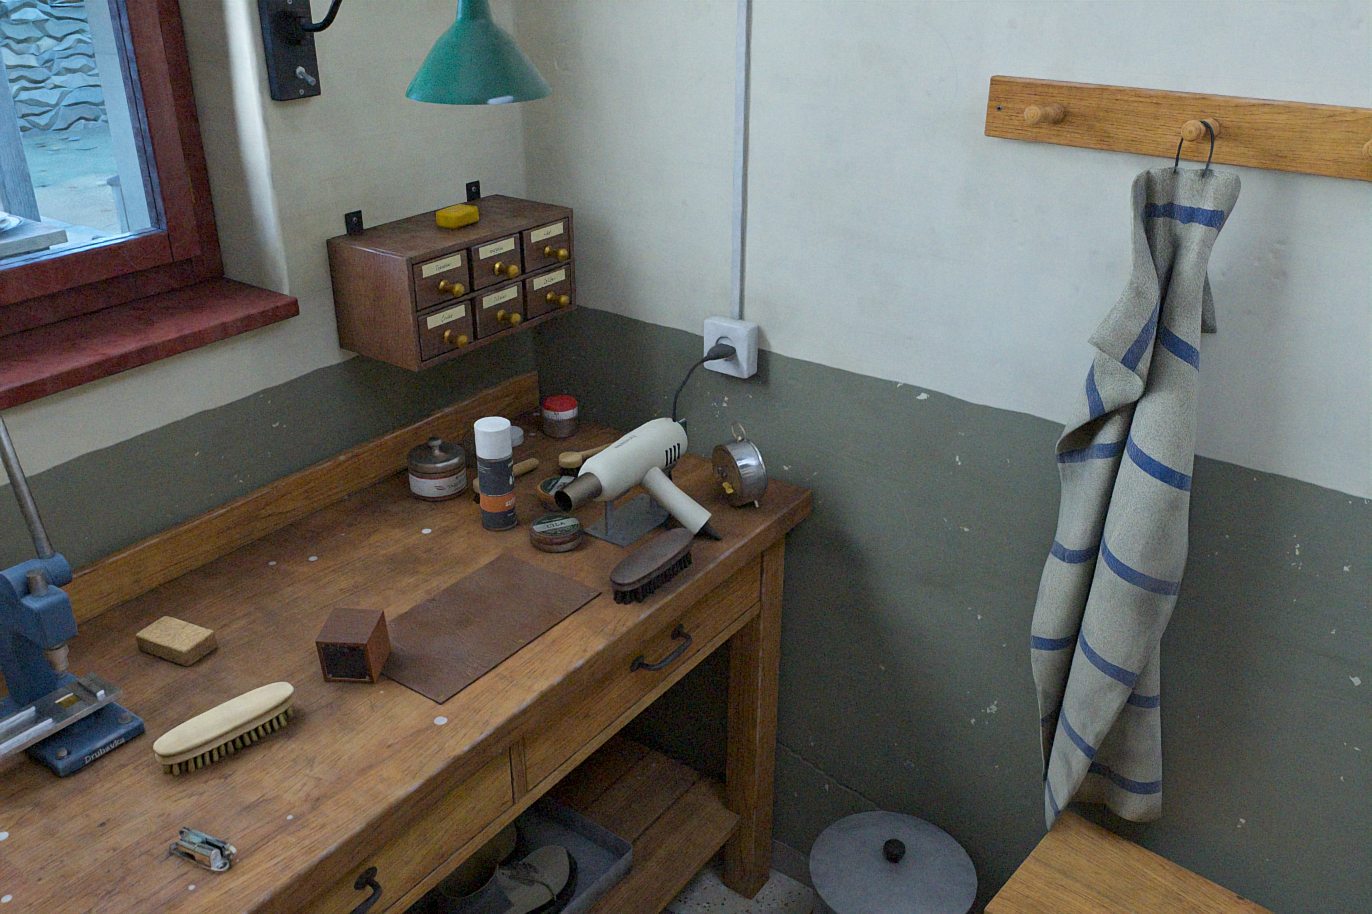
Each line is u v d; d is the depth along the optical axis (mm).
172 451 1611
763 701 2017
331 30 1649
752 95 1711
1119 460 1502
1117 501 1492
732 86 1725
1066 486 1601
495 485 1722
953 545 1784
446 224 1778
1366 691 1496
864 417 1796
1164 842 1748
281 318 1663
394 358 1731
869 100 1608
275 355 1710
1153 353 1412
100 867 1150
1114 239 1482
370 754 1302
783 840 2237
